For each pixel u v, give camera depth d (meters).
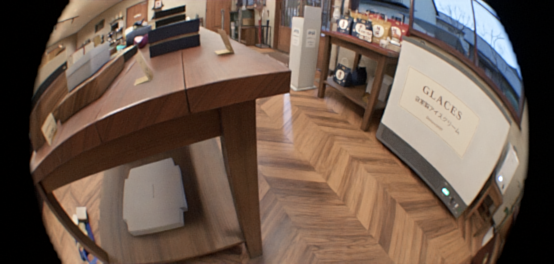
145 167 0.701
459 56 0.803
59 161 0.093
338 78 1.718
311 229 0.827
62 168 0.127
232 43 0.389
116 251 0.369
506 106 0.338
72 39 1.498
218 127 0.293
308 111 1.682
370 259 0.673
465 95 0.574
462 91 0.589
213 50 0.332
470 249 0.436
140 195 0.582
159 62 0.291
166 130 0.248
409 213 0.857
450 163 0.762
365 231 0.802
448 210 0.806
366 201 0.952
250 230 0.511
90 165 0.185
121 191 0.601
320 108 1.741
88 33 2.307
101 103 0.166
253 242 0.578
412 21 1.172
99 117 0.138
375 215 0.874
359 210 0.907
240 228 0.570
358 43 1.217
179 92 0.182
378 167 1.165
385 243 0.731
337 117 1.634
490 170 0.415
